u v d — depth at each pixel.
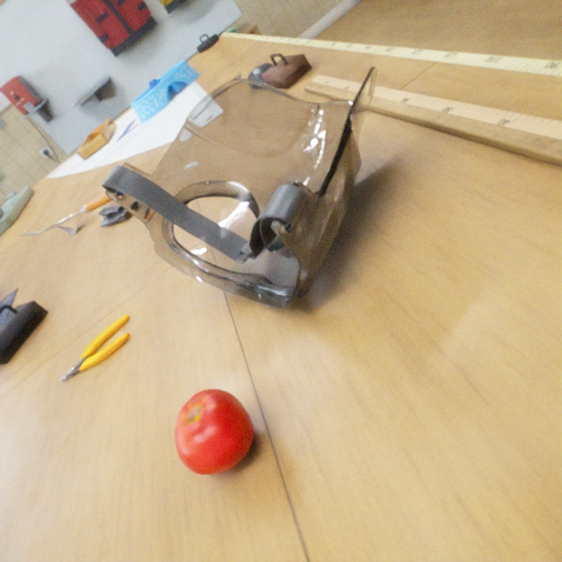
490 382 0.312
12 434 0.659
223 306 0.575
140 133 1.858
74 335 0.784
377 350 0.387
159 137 1.575
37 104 3.701
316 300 0.479
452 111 0.562
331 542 0.298
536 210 0.394
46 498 0.507
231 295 0.583
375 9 3.729
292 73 1.084
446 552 0.258
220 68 1.861
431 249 0.434
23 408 0.699
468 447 0.291
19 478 0.567
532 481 0.258
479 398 0.309
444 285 0.395
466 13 2.576
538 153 0.428
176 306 0.647
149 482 0.432
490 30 2.251
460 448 0.293
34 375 0.762
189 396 0.488
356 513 0.302
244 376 0.460
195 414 0.375
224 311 0.566
